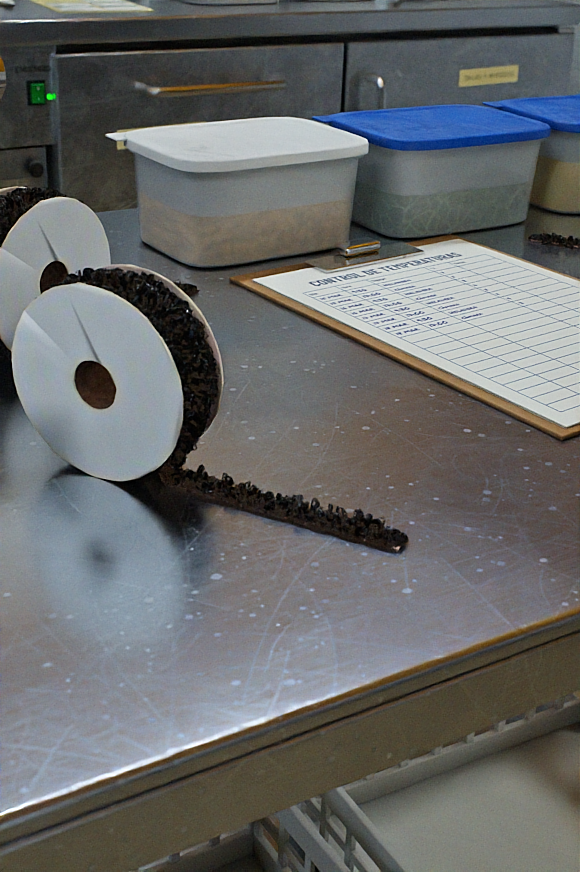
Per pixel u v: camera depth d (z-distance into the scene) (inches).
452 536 21.97
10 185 78.38
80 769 16.00
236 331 31.00
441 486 23.73
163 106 80.35
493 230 40.67
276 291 33.53
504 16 92.08
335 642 18.84
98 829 16.03
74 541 21.26
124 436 22.72
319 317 31.87
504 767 52.11
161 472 23.15
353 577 20.57
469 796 50.39
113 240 37.79
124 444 22.80
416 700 18.53
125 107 78.96
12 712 16.99
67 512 22.18
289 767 17.58
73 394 22.93
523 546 21.75
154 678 17.83
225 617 19.33
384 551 21.39
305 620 19.35
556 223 41.82
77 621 19.06
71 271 28.29
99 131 78.67
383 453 24.95
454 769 51.86
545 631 19.61
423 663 18.46
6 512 22.08
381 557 21.20
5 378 27.64
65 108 76.85
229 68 81.80
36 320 22.66
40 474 23.48
